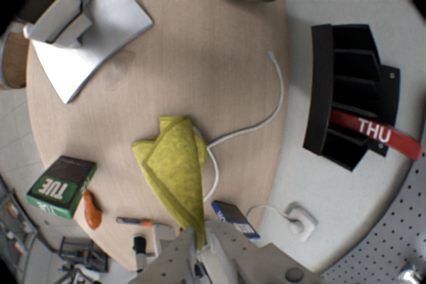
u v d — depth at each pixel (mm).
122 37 118
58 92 99
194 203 97
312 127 125
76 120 140
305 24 180
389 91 82
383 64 79
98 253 1154
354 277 101
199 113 225
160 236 244
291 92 282
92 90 138
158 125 205
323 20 140
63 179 105
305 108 257
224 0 153
